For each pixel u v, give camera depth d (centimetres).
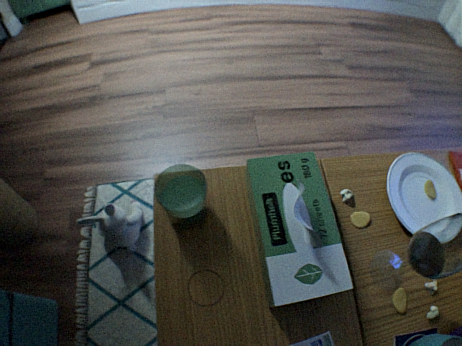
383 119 118.5
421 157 52.7
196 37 143.9
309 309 40.5
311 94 124.0
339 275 36.3
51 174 101.1
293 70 131.8
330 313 40.1
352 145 110.7
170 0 154.8
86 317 76.4
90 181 100.1
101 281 82.0
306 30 150.6
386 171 53.0
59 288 80.2
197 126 113.3
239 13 157.6
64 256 85.7
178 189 44.4
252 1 162.4
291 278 36.2
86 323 75.1
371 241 45.9
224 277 42.9
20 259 83.7
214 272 43.2
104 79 127.5
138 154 106.3
